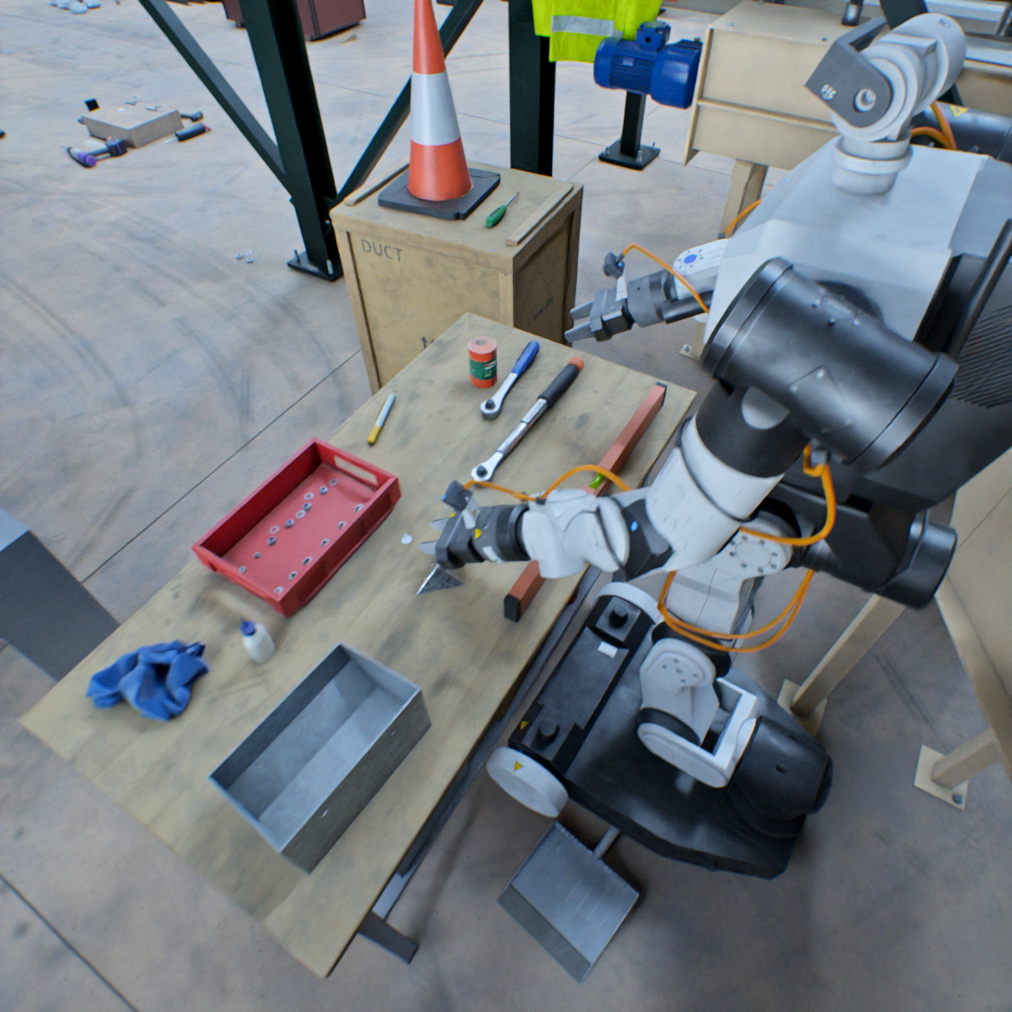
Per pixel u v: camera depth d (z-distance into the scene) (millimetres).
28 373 2713
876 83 465
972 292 455
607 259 1130
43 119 4558
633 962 1397
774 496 778
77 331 2903
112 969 1391
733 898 1473
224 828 843
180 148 4200
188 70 5207
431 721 935
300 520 1159
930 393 404
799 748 1282
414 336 2177
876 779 1639
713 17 6099
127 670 962
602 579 2036
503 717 1448
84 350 2812
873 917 1446
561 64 5219
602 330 1187
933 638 1894
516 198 1977
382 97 4760
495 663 993
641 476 1239
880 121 484
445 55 2173
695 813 1379
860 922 1440
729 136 2124
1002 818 1576
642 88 2220
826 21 1934
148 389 2639
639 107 3768
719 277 597
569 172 3912
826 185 565
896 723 1732
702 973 1383
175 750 909
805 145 2026
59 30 5997
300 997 1360
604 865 1478
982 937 1418
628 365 2715
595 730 1497
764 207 597
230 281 3156
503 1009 1345
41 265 3274
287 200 3704
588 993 1362
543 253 1978
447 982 1376
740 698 1378
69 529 2174
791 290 435
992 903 1460
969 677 734
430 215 1906
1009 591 823
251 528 1149
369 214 1919
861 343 420
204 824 846
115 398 2605
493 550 971
